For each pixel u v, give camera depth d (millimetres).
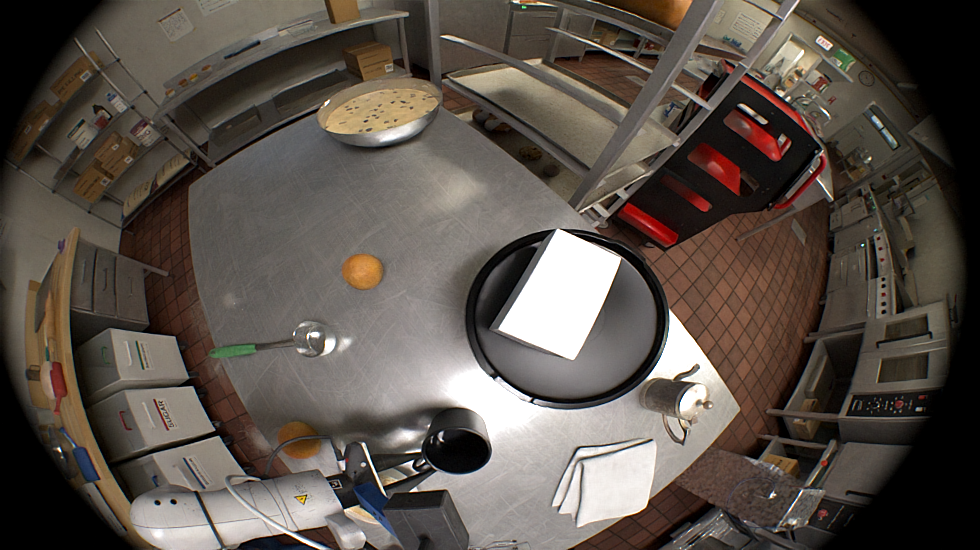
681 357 386
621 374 265
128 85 573
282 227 453
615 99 725
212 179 504
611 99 735
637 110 315
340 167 516
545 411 350
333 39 1527
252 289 400
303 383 345
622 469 289
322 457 294
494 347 276
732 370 1171
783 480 356
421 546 88
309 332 379
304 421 318
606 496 267
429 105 521
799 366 1142
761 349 1221
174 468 385
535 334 219
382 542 222
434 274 431
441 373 370
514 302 229
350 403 340
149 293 1160
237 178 504
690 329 1284
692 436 320
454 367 374
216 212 463
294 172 510
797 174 487
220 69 883
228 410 953
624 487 273
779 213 1770
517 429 338
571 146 608
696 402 259
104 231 973
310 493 137
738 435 971
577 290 236
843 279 1137
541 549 225
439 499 126
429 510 113
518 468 309
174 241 1346
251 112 1487
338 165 518
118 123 729
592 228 480
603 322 293
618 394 242
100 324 511
